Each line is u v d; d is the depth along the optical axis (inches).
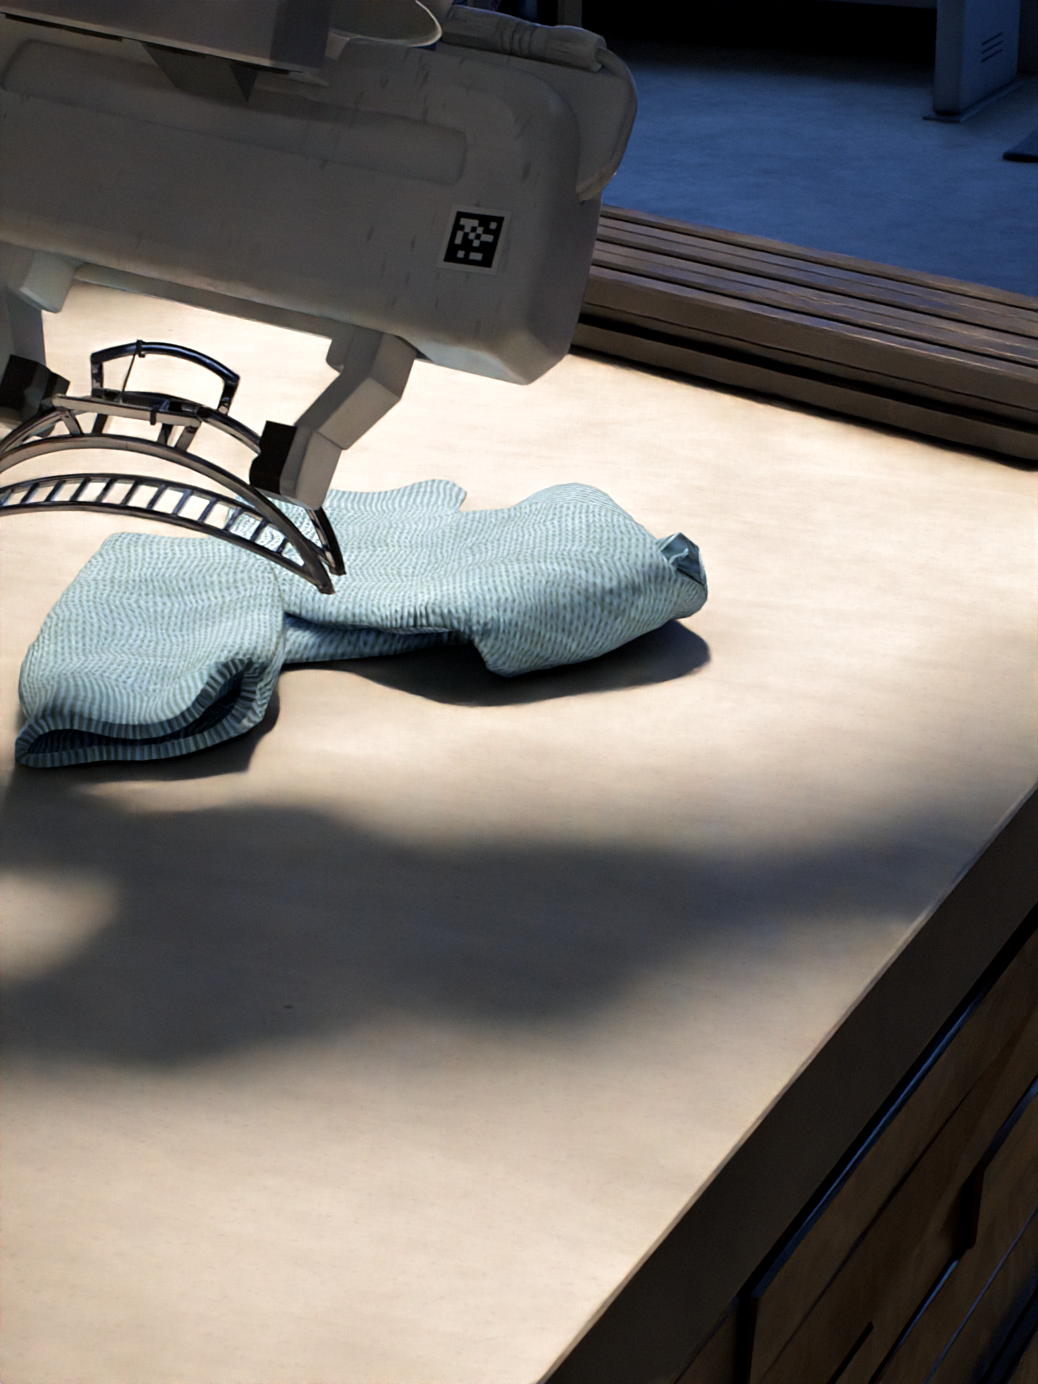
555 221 34.54
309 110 35.75
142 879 34.15
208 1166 28.79
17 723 37.99
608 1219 27.97
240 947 32.70
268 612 38.64
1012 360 47.23
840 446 47.44
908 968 32.97
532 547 39.79
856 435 47.92
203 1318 26.58
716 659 39.81
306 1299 26.84
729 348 50.07
